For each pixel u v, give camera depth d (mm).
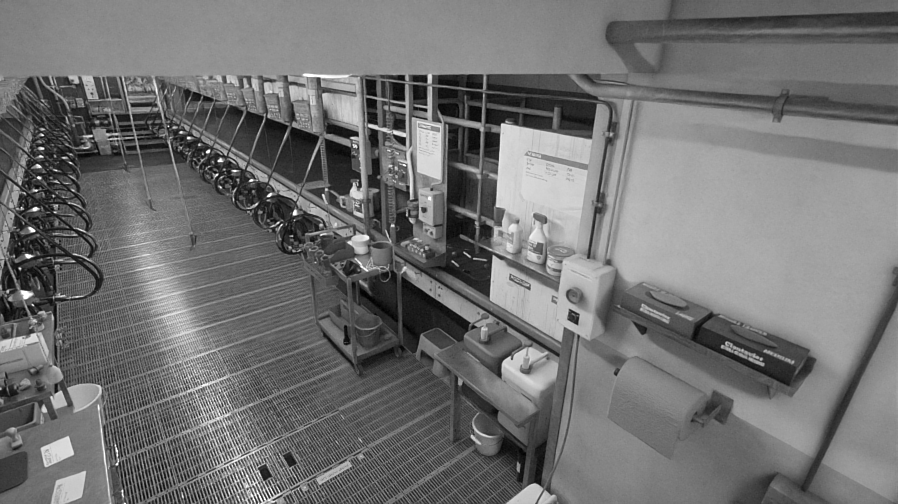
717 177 1318
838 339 1182
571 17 1065
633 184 1529
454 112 5368
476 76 4941
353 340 3370
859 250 1106
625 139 1492
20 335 2561
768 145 1202
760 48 1166
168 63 609
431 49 856
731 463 1490
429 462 2803
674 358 1562
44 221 4793
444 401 3308
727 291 1372
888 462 1160
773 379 1189
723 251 1354
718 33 966
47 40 529
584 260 1704
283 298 4590
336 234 4824
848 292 1142
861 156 1063
